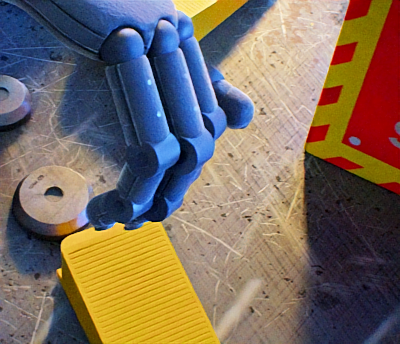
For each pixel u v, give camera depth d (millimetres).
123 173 439
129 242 691
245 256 742
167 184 453
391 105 712
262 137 803
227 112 480
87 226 750
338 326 713
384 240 754
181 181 452
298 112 818
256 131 806
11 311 709
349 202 772
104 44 421
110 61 422
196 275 731
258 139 801
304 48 857
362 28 674
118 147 791
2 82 802
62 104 813
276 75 839
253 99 824
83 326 700
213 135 462
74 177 755
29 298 715
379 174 770
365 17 666
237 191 773
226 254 742
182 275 685
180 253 741
